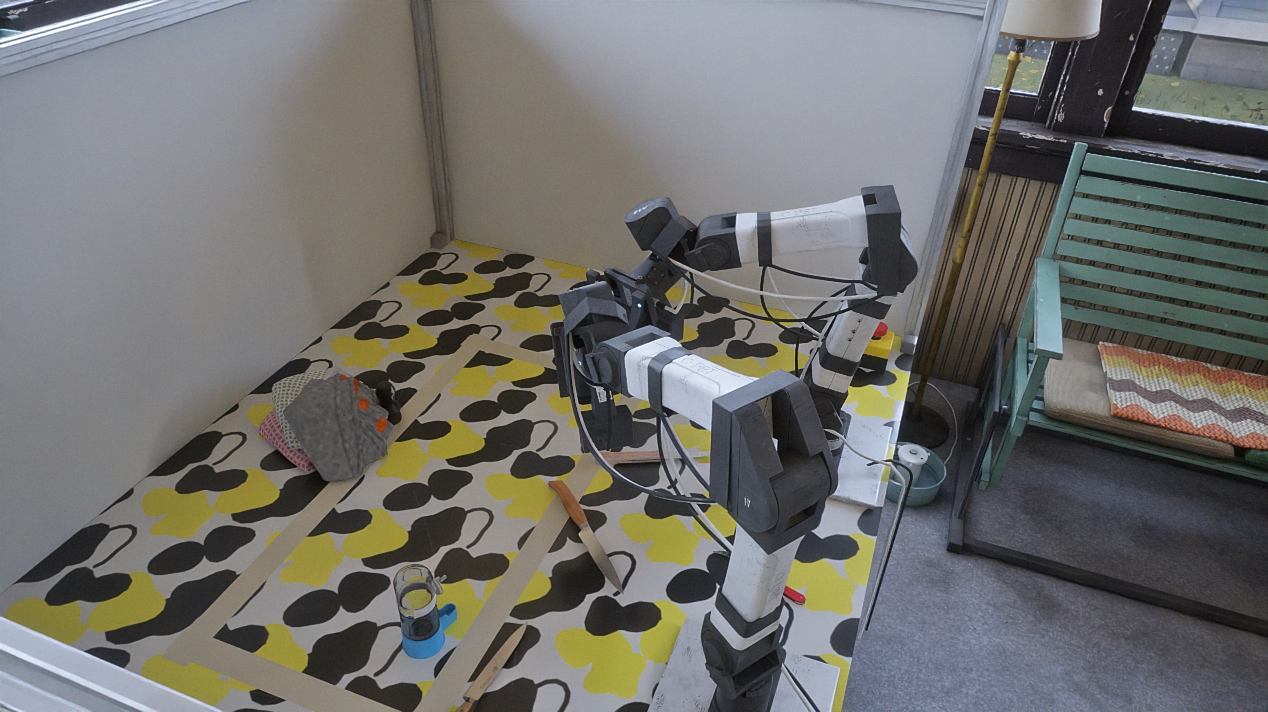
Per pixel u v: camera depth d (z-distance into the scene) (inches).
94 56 44.02
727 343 68.00
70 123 43.65
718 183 68.08
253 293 58.88
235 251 56.41
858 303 49.63
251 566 48.25
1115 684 81.02
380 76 66.36
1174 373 90.04
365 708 41.44
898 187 63.17
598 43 65.35
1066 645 84.43
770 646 39.07
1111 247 93.36
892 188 47.91
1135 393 86.16
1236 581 91.82
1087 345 94.57
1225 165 91.32
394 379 62.74
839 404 53.67
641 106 66.87
